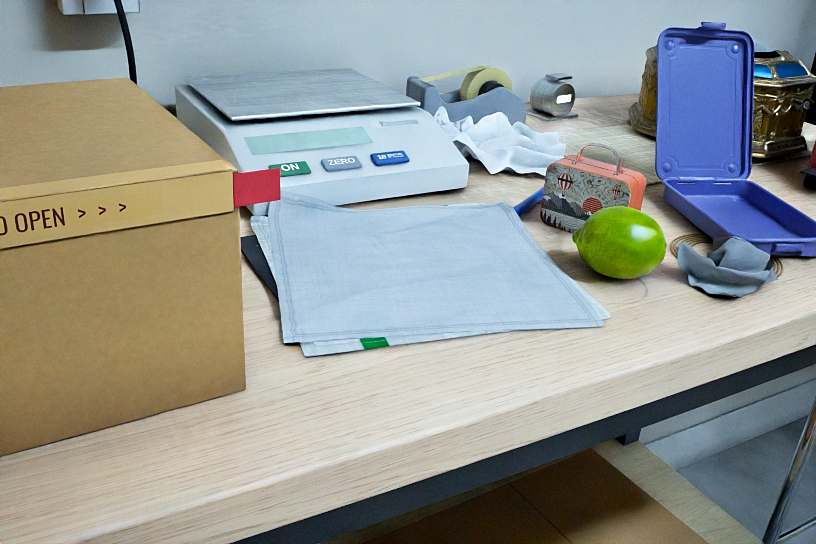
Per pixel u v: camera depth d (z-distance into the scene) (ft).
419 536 4.012
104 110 1.549
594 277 2.009
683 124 2.573
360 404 1.456
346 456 1.323
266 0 2.886
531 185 2.619
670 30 2.517
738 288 1.981
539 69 3.645
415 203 2.402
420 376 1.552
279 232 2.090
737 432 6.082
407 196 2.452
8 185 1.156
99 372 1.293
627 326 1.787
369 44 3.167
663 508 4.302
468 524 4.110
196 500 1.205
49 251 1.165
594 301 1.870
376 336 1.658
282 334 1.663
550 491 4.378
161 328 1.322
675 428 5.621
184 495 1.211
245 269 1.928
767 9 4.242
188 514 1.202
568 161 2.230
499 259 2.026
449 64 3.393
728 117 2.599
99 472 1.244
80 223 1.167
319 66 3.101
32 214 1.123
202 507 1.209
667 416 2.017
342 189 2.283
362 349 1.617
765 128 2.966
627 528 4.148
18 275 1.154
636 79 3.977
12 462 1.250
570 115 3.459
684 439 5.713
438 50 3.336
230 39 2.882
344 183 2.278
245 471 1.271
